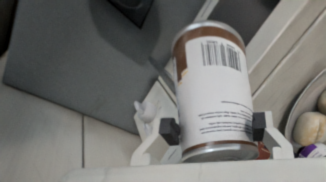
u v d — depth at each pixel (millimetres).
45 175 218
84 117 363
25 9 244
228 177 98
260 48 209
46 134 266
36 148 237
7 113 248
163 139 128
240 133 130
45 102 317
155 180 100
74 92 332
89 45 299
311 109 320
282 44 207
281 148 111
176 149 265
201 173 100
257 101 247
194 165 103
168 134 124
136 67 353
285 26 195
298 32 207
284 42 206
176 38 140
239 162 102
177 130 137
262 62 210
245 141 132
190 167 102
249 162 102
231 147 125
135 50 334
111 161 318
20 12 244
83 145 306
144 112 319
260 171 98
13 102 269
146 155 115
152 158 118
